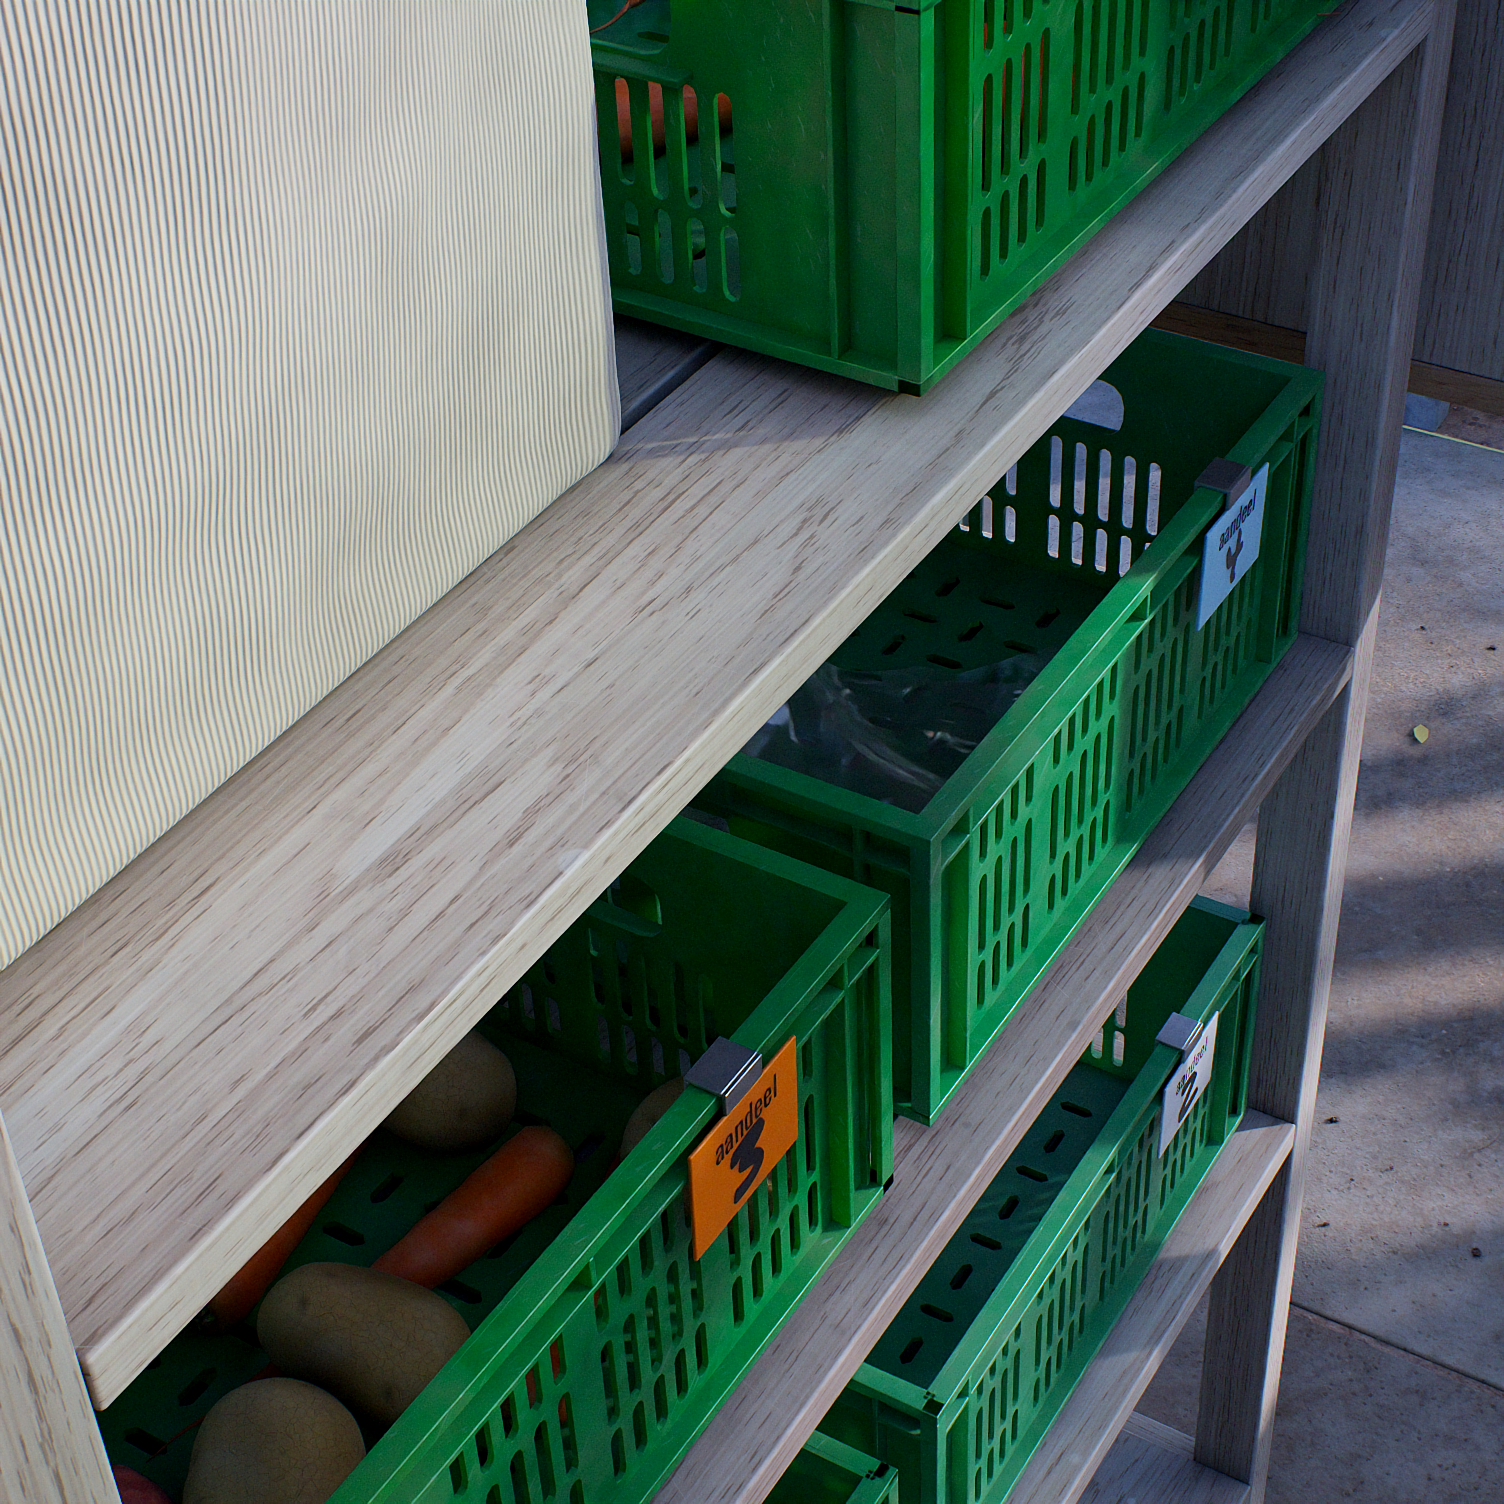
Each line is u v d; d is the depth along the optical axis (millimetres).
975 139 907
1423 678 2791
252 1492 940
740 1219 1010
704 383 945
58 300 636
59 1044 697
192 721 752
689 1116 929
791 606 837
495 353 823
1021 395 930
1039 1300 1394
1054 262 973
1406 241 1263
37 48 600
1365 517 1360
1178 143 1041
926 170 863
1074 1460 1447
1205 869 1290
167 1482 1007
